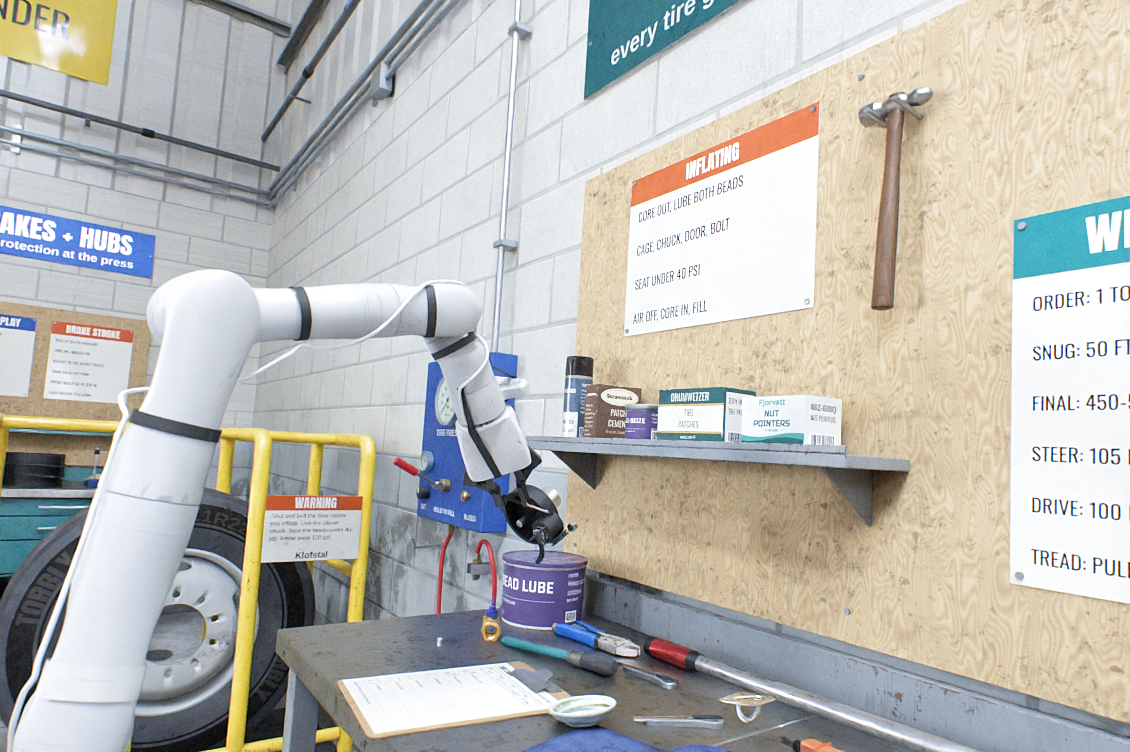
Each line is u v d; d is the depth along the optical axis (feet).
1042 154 3.097
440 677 3.664
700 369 4.686
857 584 3.620
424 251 9.027
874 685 3.468
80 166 14.931
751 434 3.760
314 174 14.114
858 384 3.723
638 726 3.195
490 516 6.564
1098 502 2.801
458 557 7.448
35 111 14.504
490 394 3.292
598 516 5.433
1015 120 3.203
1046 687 2.894
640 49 5.633
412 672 3.729
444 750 2.827
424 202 9.175
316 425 12.309
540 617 4.798
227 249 16.584
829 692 3.663
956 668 3.187
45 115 14.601
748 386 4.335
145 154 15.646
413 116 9.805
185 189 16.095
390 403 9.492
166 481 2.200
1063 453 2.916
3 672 7.448
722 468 4.445
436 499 7.330
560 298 6.299
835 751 2.801
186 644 13.454
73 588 2.113
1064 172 3.019
